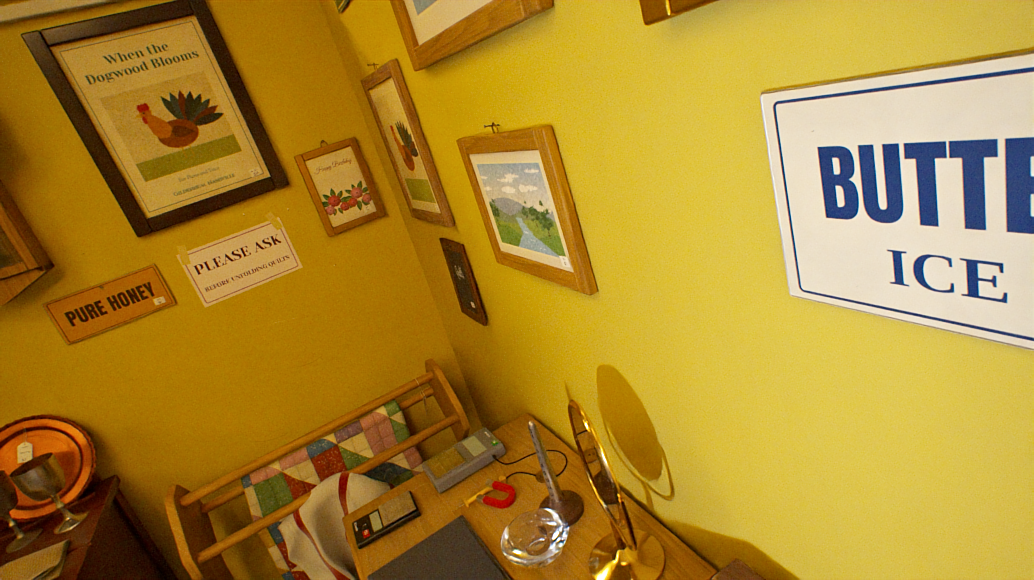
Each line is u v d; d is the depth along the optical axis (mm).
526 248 927
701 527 818
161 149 1387
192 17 1371
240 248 1504
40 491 1228
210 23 1376
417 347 1766
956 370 393
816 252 445
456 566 935
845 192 403
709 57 465
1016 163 311
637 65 542
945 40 321
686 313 636
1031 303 332
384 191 1642
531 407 1316
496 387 1526
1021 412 368
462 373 1841
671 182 568
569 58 632
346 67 1523
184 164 1412
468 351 1640
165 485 1523
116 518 1396
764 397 579
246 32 1430
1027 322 338
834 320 464
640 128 575
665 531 893
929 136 343
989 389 379
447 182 1180
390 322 1715
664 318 679
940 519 455
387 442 1652
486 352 1468
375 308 1688
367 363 1705
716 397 652
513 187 874
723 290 566
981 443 400
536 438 941
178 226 1436
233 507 1608
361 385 1708
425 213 1366
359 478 1420
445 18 848
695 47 473
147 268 1419
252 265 1523
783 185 446
